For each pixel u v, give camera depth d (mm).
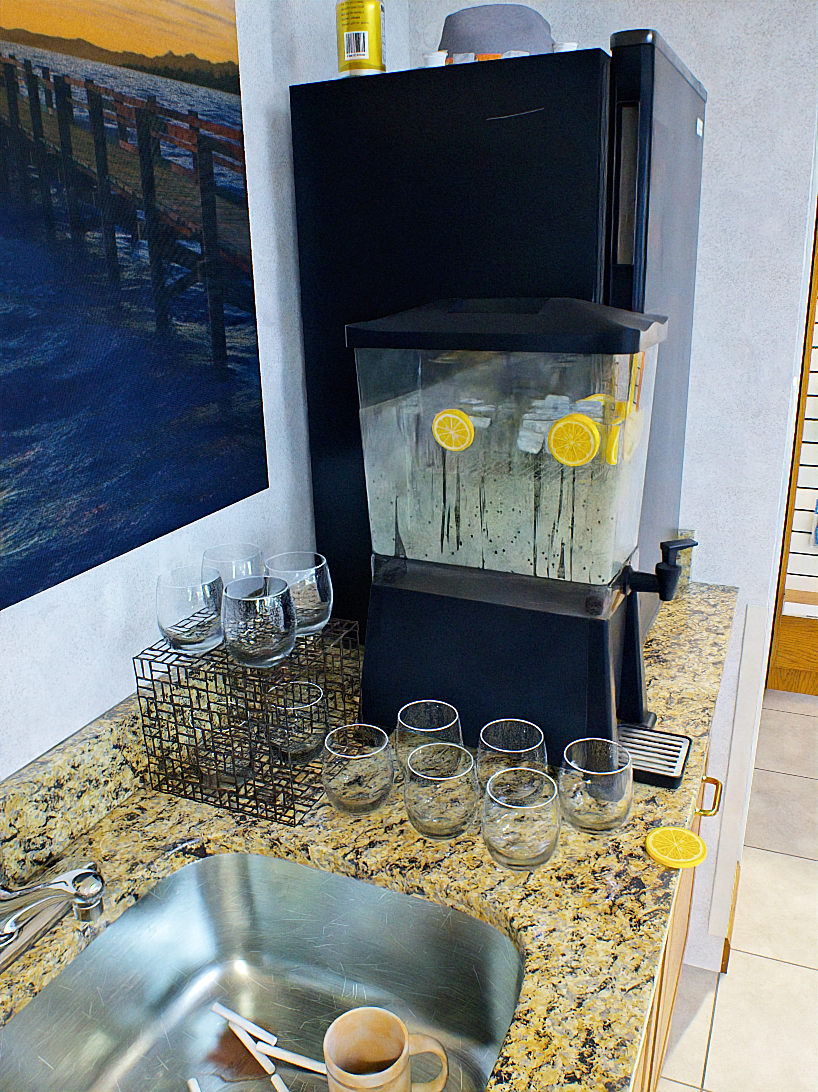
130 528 968
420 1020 929
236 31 1036
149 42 905
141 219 928
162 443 1002
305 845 937
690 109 1206
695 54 1374
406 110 1081
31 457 828
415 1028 926
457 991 906
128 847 936
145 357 960
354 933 948
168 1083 873
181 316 1008
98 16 835
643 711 1118
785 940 1959
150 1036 917
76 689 969
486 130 1046
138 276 935
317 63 1281
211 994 979
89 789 961
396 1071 784
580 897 844
